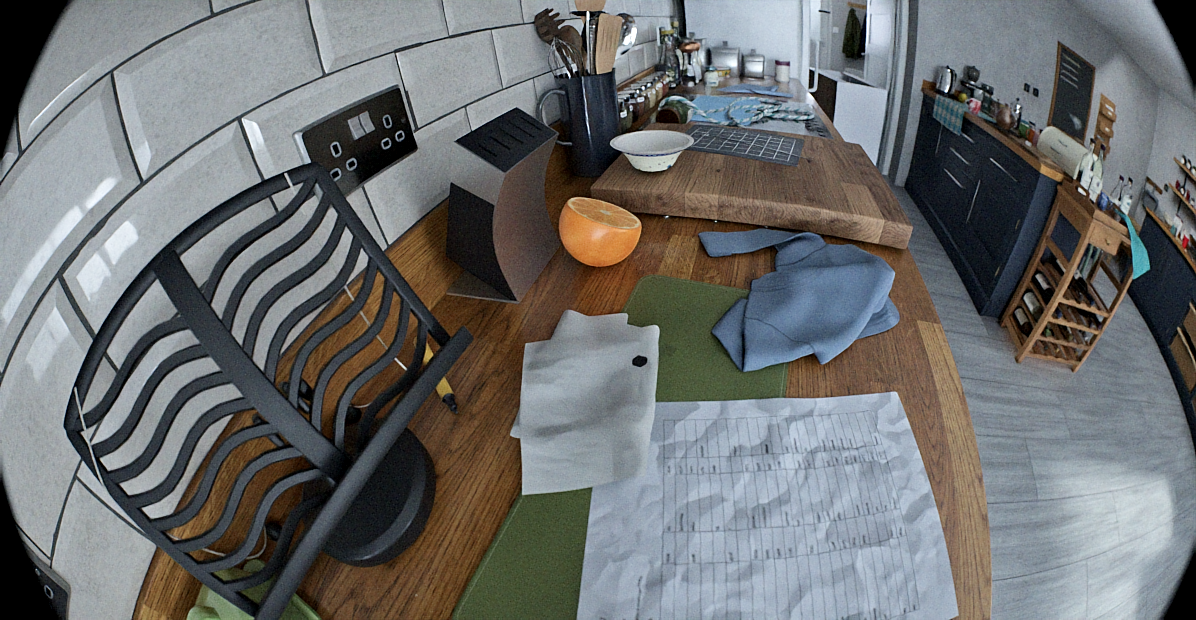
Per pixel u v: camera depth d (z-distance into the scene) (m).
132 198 0.112
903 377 0.310
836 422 0.290
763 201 0.492
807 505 0.243
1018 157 1.049
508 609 0.209
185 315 0.127
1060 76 1.135
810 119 0.961
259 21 0.163
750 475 0.266
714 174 0.566
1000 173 1.235
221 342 0.146
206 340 0.138
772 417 0.300
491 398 0.353
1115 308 0.713
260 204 0.231
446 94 0.420
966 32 1.499
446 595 0.219
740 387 0.328
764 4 1.419
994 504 0.818
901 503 0.224
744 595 0.202
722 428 0.300
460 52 0.418
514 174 0.361
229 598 0.107
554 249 0.520
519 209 0.429
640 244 0.519
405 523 0.240
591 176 0.709
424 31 0.349
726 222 0.543
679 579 0.217
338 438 0.202
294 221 0.270
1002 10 1.160
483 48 0.457
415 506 0.251
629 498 0.266
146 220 0.128
